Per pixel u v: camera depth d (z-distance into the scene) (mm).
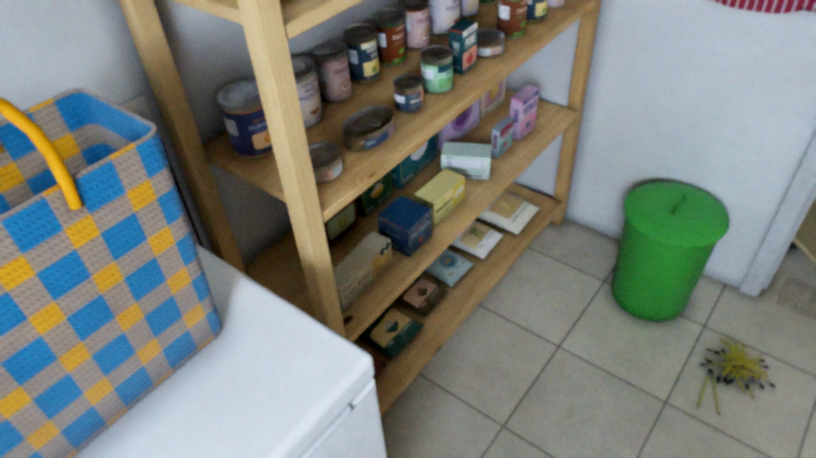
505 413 1686
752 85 1592
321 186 1097
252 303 896
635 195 1784
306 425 748
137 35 1001
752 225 1818
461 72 1372
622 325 1890
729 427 1621
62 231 589
